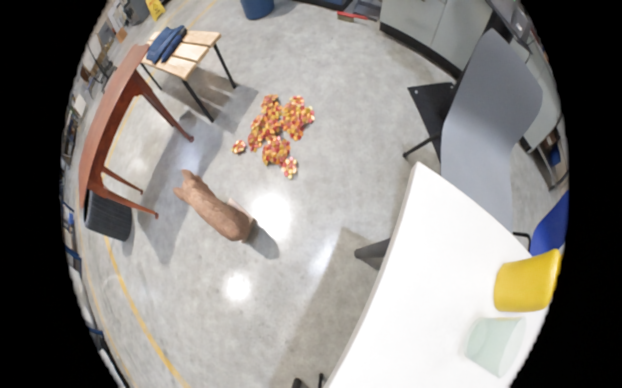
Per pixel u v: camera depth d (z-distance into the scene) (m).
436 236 0.213
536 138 0.740
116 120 0.539
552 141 0.577
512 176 0.931
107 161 1.270
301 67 1.256
